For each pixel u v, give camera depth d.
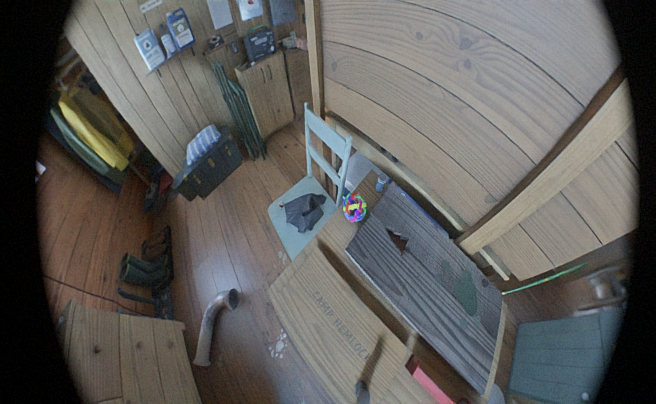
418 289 0.388
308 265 0.446
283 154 1.749
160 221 1.238
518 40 0.139
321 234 0.517
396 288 0.394
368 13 0.357
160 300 0.759
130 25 0.406
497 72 0.200
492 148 0.277
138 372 0.280
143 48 0.525
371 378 0.291
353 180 1.076
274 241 1.225
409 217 0.508
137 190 1.075
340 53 0.520
